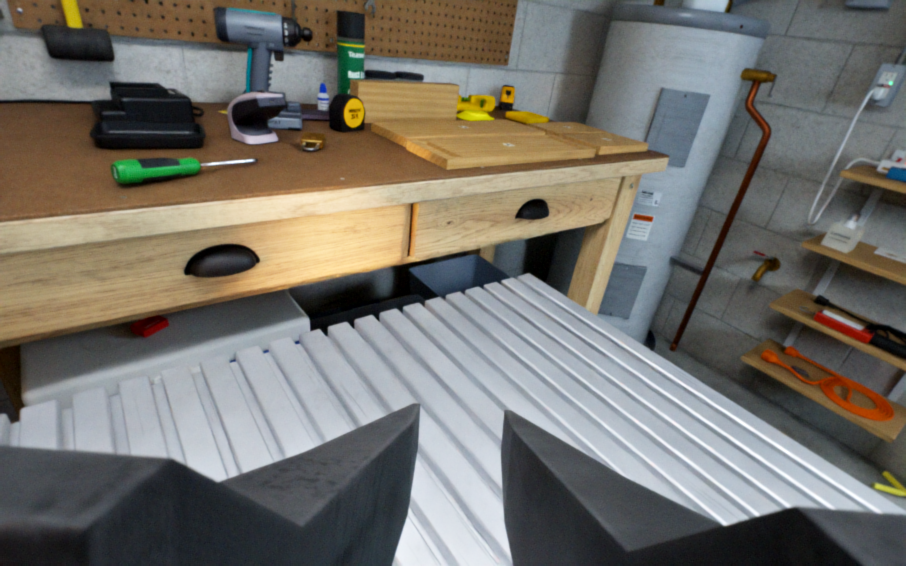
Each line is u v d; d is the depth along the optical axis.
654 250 1.618
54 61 0.917
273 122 0.936
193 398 0.387
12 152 0.653
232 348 0.847
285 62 1.159
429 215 0.878
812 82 1.510
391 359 0.461
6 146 0.671
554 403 0.434
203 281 0.684
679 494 0.369
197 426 0.363
